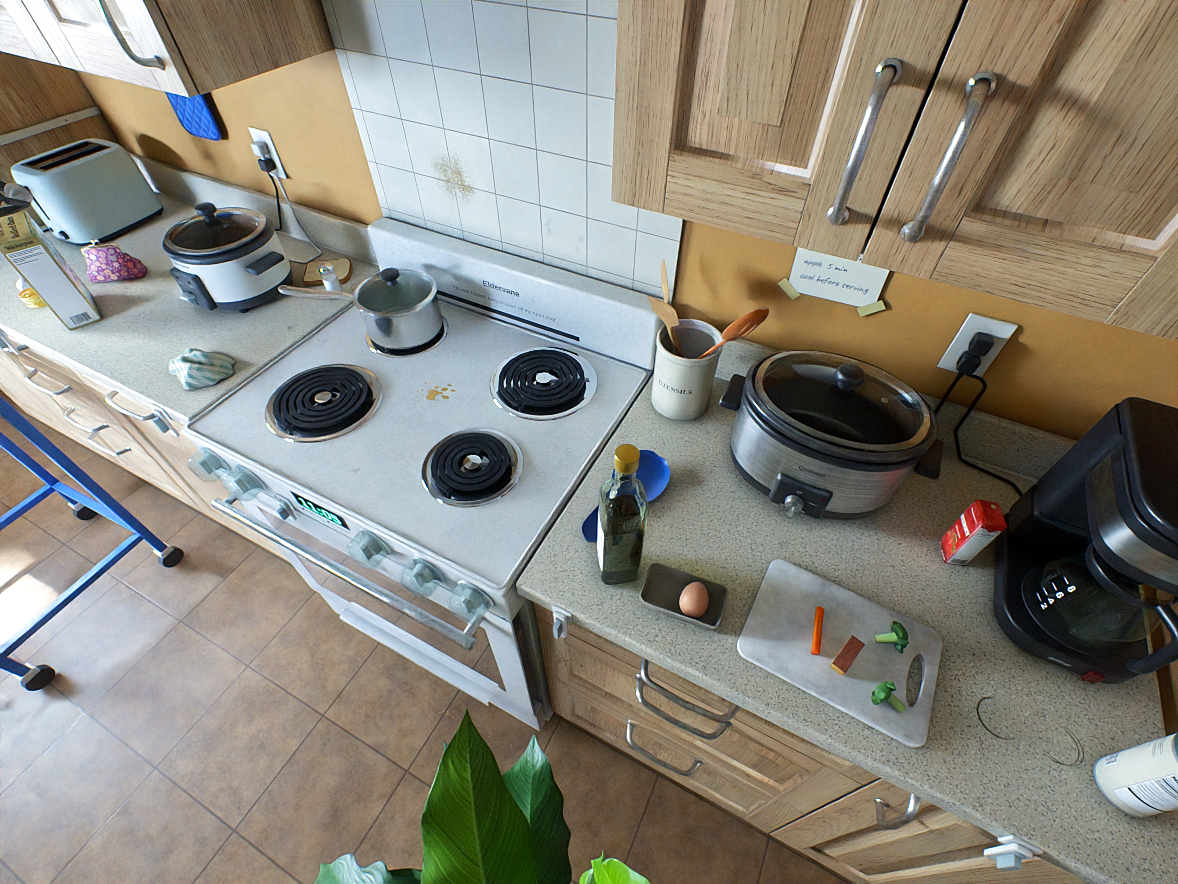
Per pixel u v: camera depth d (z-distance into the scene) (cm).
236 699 161.5
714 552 91.5
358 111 117.9
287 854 137.7
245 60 96.7
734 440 99.4
